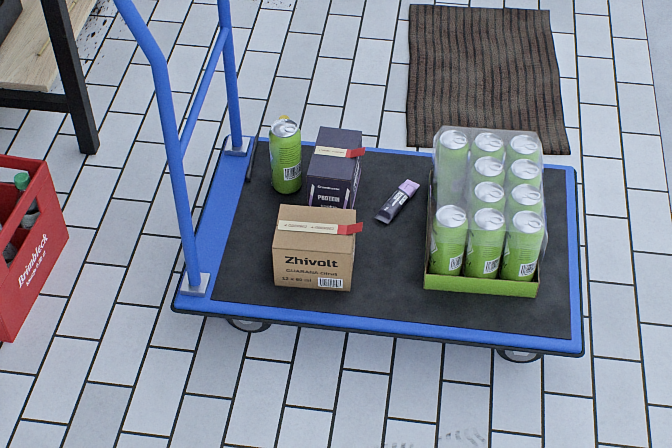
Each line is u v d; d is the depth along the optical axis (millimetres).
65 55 2134
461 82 2543
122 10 1408
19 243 2098
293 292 1872
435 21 2724
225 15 1882
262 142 2166
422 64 2588
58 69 2167
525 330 1810
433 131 2405
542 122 2429
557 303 1853
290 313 1841
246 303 1855
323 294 1869
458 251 1806
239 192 2062
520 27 2705
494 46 2650
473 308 1845
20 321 1995
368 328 1825
